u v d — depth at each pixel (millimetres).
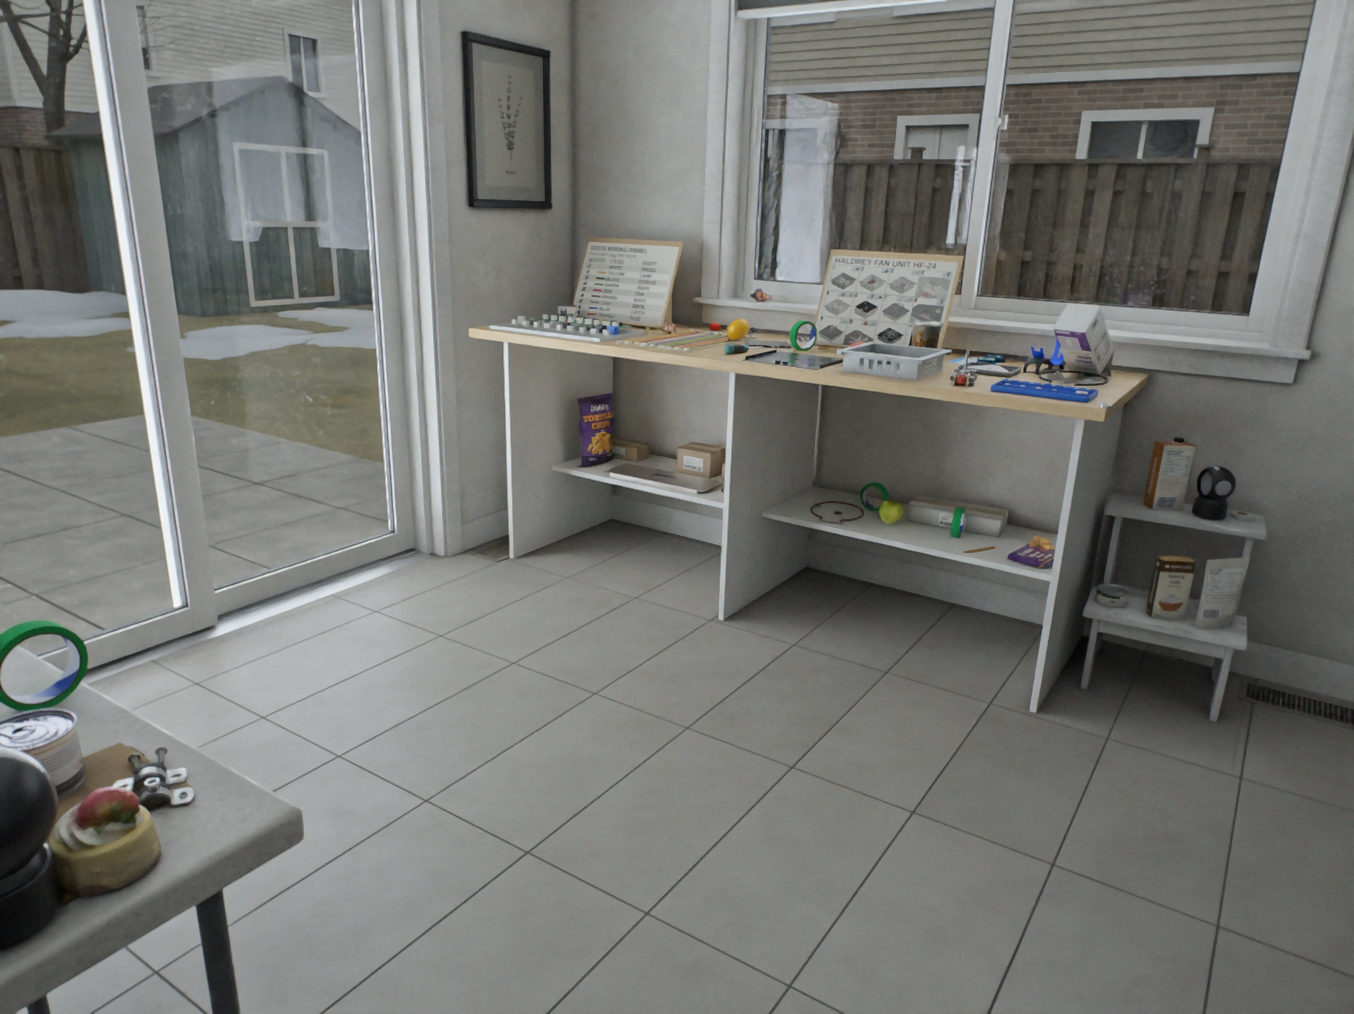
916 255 2950
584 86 3615
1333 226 2437
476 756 2282
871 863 1948
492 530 3737
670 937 1734
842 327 3044
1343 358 2503
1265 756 2385
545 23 3460
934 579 3294
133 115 2424
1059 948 1735
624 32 3462
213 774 923
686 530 3847
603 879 1878
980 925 1786
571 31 3581
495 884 1855
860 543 3433
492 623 3007
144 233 2503
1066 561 2495
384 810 2070
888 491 3322
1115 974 1679
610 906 1806
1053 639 2567
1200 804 2180
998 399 2363
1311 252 2474
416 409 3400
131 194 2457
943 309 2882
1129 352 2774
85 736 980
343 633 2907
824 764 2292
